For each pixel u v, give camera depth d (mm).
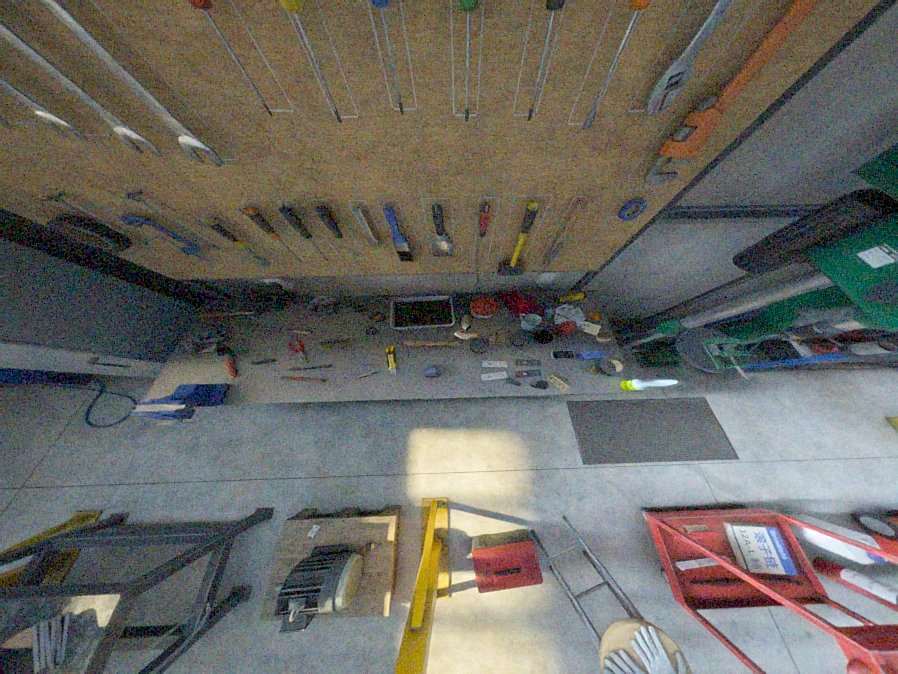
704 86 363
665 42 316
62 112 371
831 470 1441
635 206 559
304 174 483
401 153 448
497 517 1327
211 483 1407
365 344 959
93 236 620
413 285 1202
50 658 668
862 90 474
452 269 854
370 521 1213
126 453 1486
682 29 306
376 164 468
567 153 458
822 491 1388
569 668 1059
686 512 1232
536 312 1016
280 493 1382
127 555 1247
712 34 311
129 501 1363
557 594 1175
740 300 761
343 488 1394
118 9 277
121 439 1526
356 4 279
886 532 1217
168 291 1187
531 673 1052
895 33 399
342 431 1550
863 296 497
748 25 304
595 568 1129
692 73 348
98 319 806
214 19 286
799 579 1099
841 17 300
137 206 548
